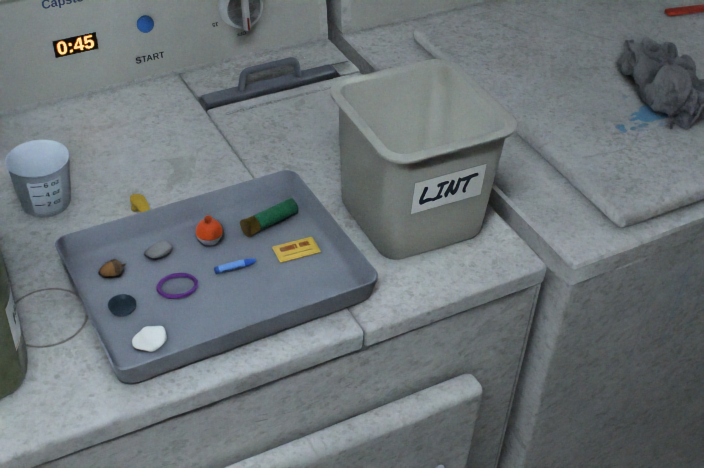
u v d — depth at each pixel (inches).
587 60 56.87
